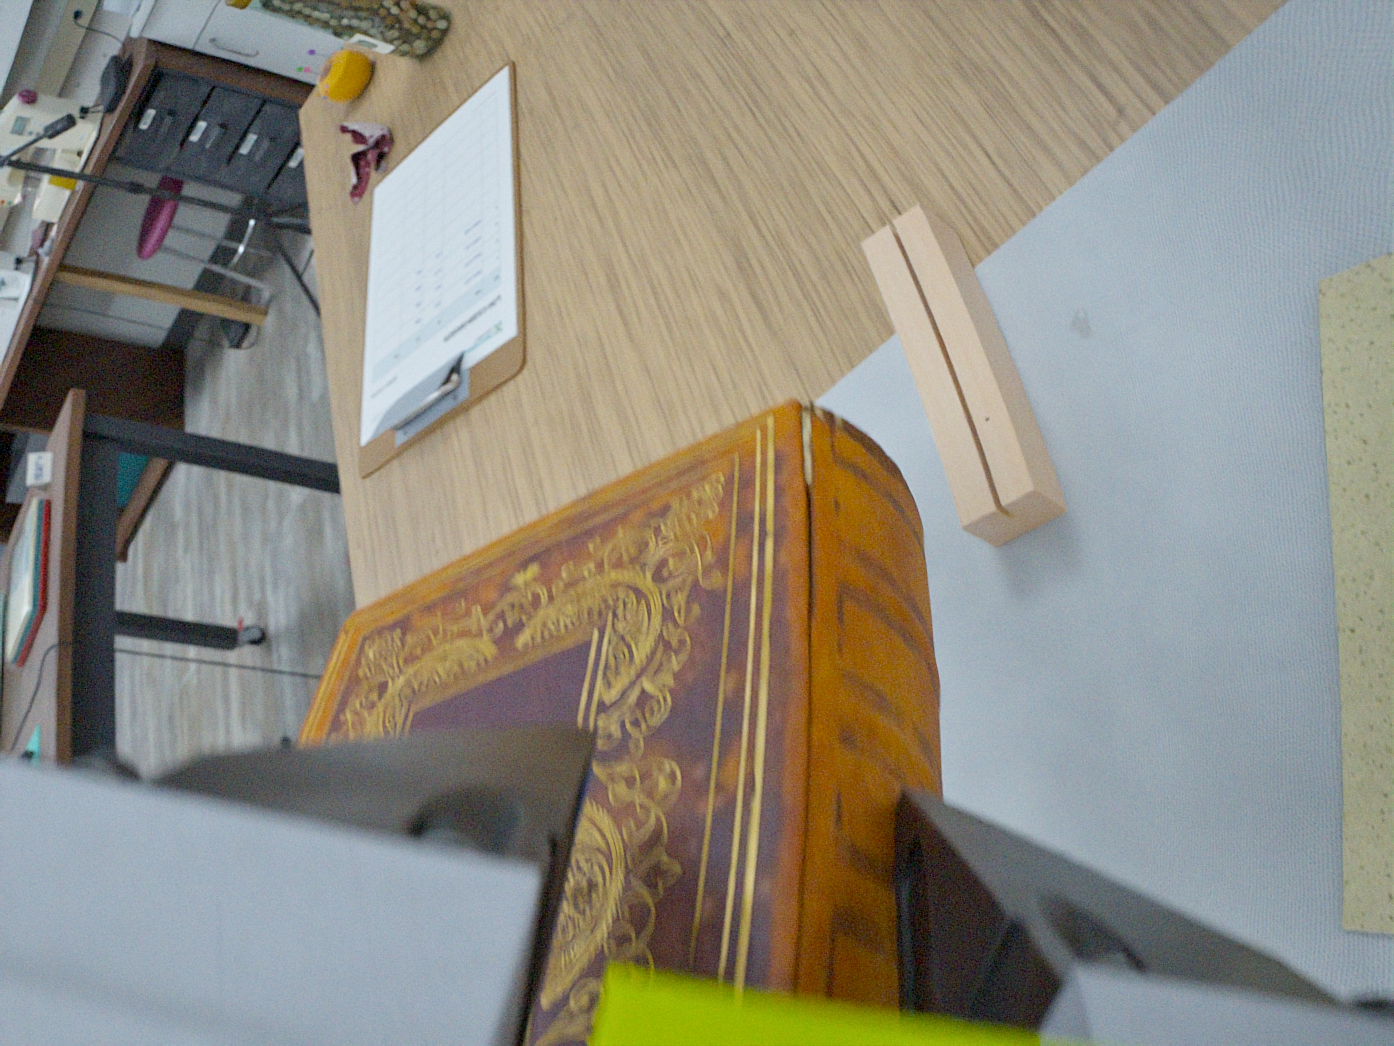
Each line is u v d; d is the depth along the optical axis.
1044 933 0.080
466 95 0.827
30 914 0.066
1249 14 0.318
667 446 0.589
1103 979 0.067
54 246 2.878
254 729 3.058
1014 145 0.390
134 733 4.059
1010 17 0.391
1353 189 0.287
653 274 0.607
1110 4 0.355
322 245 1.047
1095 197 0.357
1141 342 0.343
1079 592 0.371
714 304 0.562
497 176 0.760
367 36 0.863
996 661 0.405
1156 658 0.340
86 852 0.072
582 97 0.681
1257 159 0.308
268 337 3.356
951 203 0.422
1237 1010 0.064
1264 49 0.312
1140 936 0.082
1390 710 0.265
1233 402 0.312
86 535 2.050
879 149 0.458
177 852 0.073
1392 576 0.267
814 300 0.499
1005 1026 0.081
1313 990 0.073
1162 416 0.337
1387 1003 0.071
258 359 3.405
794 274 0.510
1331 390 0.284
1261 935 0.295
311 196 1.097
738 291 0.546
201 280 3.851
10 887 0.068
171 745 3.666
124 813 0.076
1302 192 0.297
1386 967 0.263
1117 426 0.354
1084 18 0.363
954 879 0.102
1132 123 0.344
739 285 0.545
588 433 0.650
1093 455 0.365
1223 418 0.315
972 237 0.413
